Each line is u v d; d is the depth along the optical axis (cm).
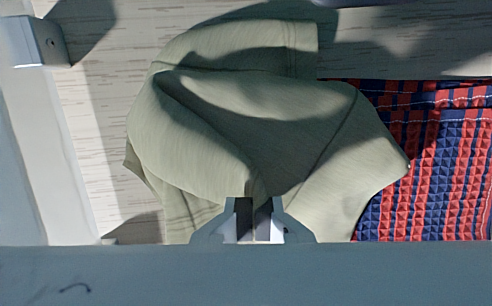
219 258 8.2
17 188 18.9
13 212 19.3
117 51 17.1
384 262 8.2
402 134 19.3
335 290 7.2
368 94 18.7
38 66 14.8
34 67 14.9
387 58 18.6
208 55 16.0
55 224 20.2
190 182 15.5
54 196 19.5
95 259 8.1
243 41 16.3
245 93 15.5
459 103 19.2
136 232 20.9
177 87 15.4
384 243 9.1
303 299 6.9
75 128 18.3
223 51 16.2
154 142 14.9
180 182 15.7
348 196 18.1
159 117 14.6
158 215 20.6
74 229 20.4
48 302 6.7
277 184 17.4
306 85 16.0
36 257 8.1
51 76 17.3
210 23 17.1
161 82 15.2
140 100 14.7
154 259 8.1
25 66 14.7
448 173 20.5
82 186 19.5
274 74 17.3
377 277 7.6
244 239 12.8
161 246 8.8
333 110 16.2
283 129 16.3
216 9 16.9
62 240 20.6
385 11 17.7
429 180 20.6
